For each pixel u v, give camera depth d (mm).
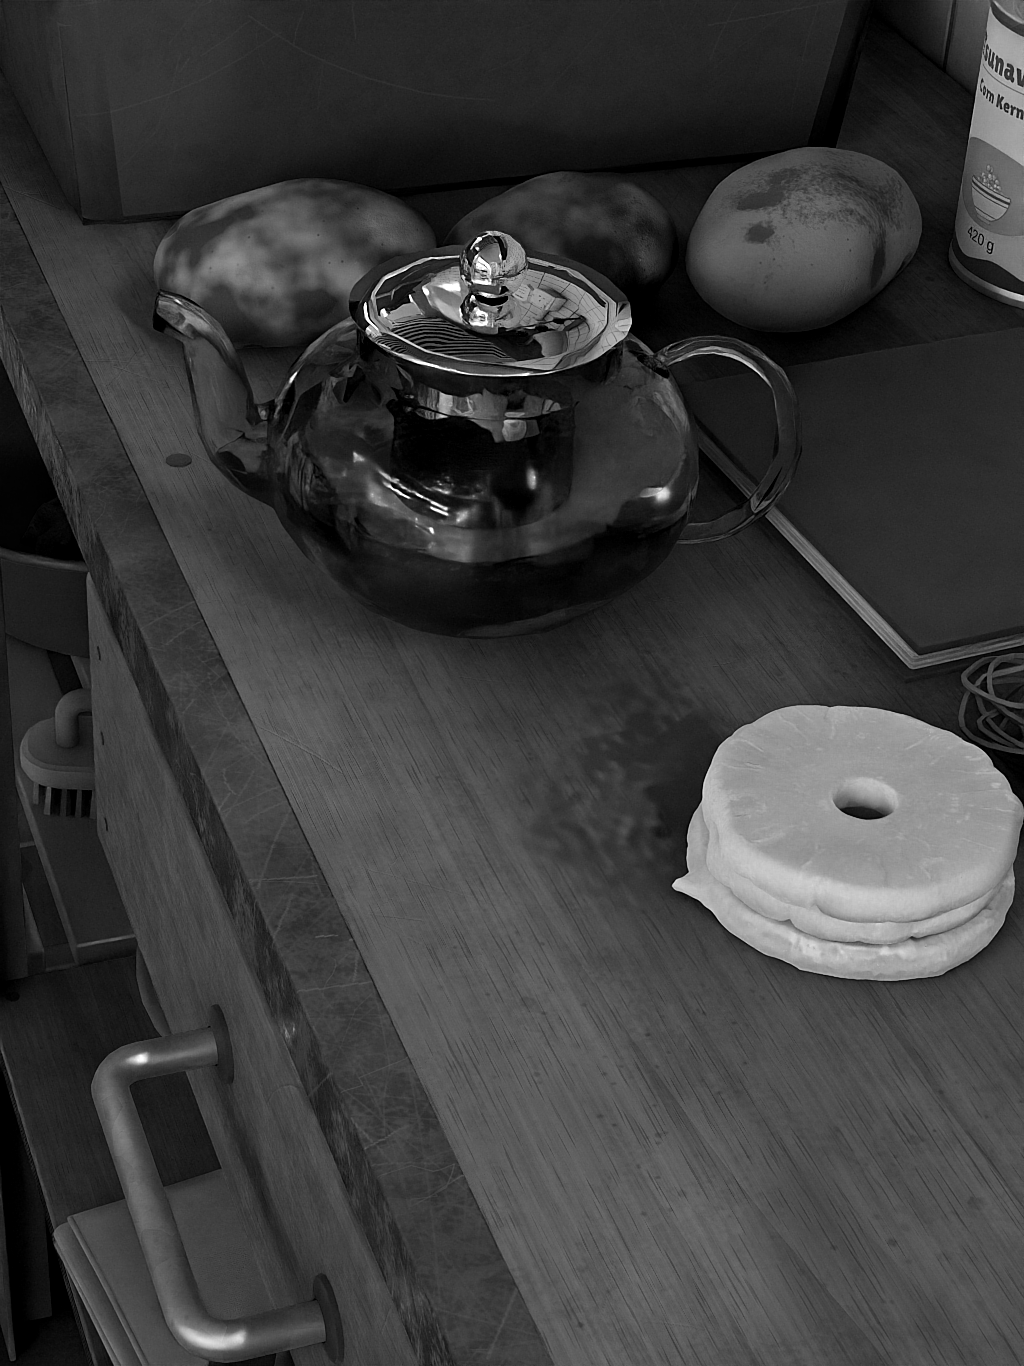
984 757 656
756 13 970
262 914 639
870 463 803
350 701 713
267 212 842
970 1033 618
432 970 626
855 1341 540
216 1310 1248
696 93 984
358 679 722
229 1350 623
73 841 1575
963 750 658
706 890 646
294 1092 634
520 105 961
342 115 939
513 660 733
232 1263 1272
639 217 870
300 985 618
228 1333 624
